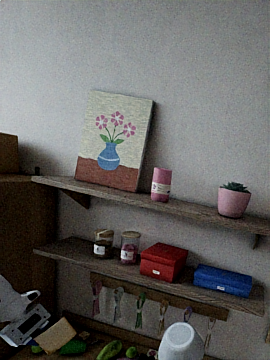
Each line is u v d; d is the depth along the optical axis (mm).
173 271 916
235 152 952
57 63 1002
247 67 873
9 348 1090
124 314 1253
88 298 1273
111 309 1262
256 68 868
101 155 992
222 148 958
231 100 910
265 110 896
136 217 1104
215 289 943
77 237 1193
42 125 1082
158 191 889
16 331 762
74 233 1190
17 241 1004
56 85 1025
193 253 1093
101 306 1270
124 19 912
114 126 976
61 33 969
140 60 937
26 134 1109
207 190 1011
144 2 886
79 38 960
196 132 962
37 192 1043
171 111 961
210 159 977
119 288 1155
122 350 1206
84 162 1005
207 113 937
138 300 1108
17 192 954
